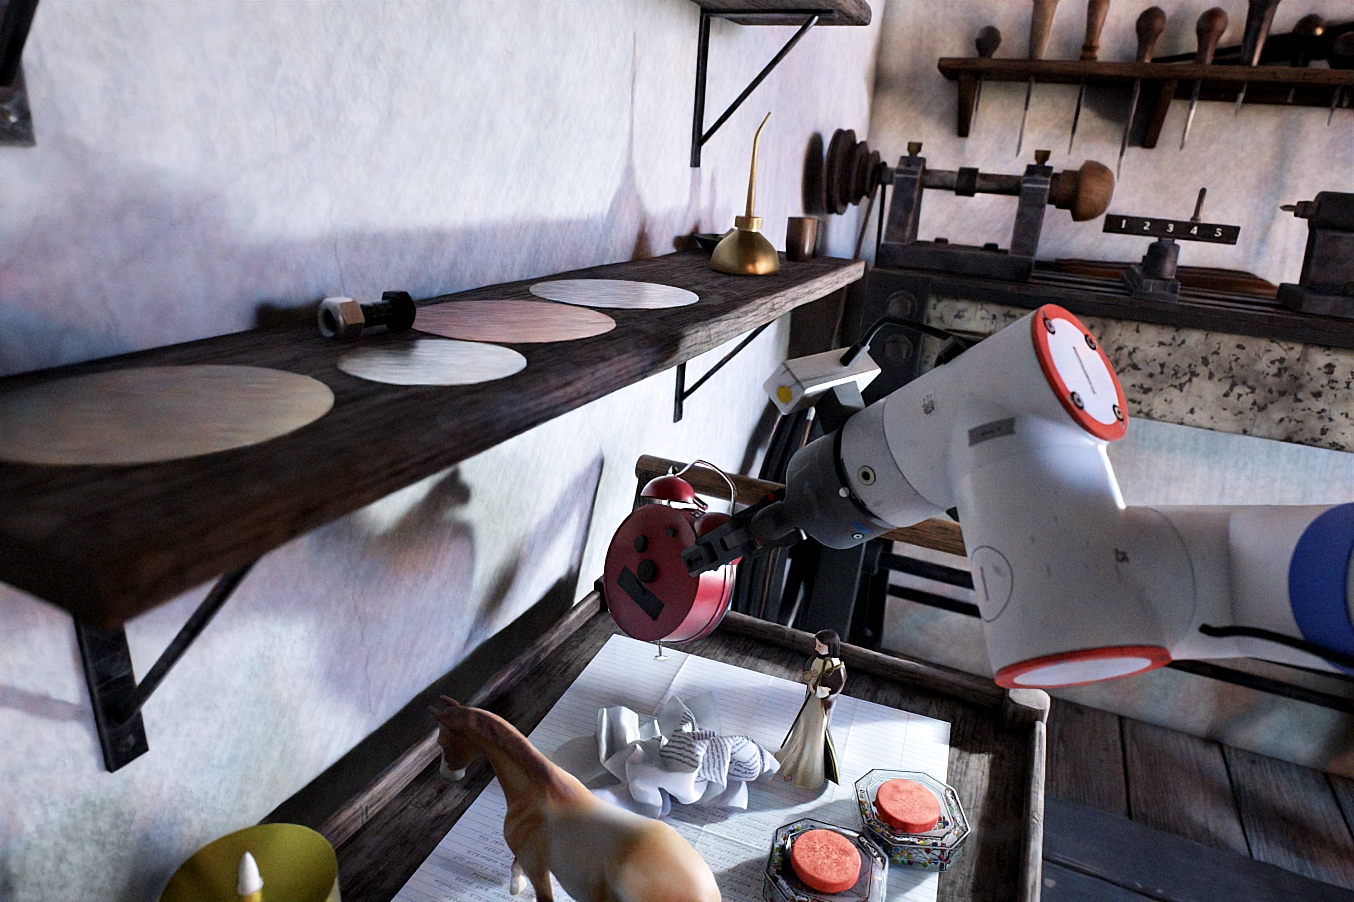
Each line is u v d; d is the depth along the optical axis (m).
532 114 0.668
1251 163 1.510
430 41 0.548
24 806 0.398
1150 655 0.361
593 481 0.900
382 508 0.597
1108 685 1.899
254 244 0.457
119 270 0.392
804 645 0.785
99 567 0.211
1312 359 1.107
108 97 0.371
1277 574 0.355
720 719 0.692
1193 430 1.677
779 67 1.182
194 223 0.422
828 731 0.616
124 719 0.426
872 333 0.519
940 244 1.359
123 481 0.256
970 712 0.722
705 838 0.569
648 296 0.649
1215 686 1.800
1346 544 0.326
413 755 0.598
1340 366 1.095
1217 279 1.388
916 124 1.733
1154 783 1.691
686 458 1.148
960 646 2.026
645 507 0.678
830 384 0.515
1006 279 1.280
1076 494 0.388
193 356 0.401
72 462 0.266
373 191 0.529
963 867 0.558
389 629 0.631
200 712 0.484
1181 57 1.479
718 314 0.600
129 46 0.375
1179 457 1.702
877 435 0.478
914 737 0.685
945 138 1.717
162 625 0.450
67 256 0.369
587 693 0.714
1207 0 1.468
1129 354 1.200
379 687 0.633
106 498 0.244
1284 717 1.757
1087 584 0.368
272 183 0.460
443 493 0.660
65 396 0.329
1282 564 0.353
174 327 0.423
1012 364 0.413
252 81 0.435
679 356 0.535
